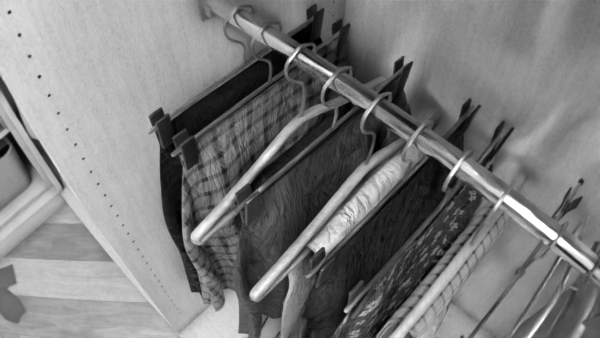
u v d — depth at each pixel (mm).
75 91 550
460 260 551
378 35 885
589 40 568
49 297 1398
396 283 689
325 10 856
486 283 1131
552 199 806
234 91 705
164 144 645
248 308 743
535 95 703
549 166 768
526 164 807
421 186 686
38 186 1517
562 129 700
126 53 577
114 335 1341
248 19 590
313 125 831
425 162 631
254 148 747
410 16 797
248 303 728
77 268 1455
